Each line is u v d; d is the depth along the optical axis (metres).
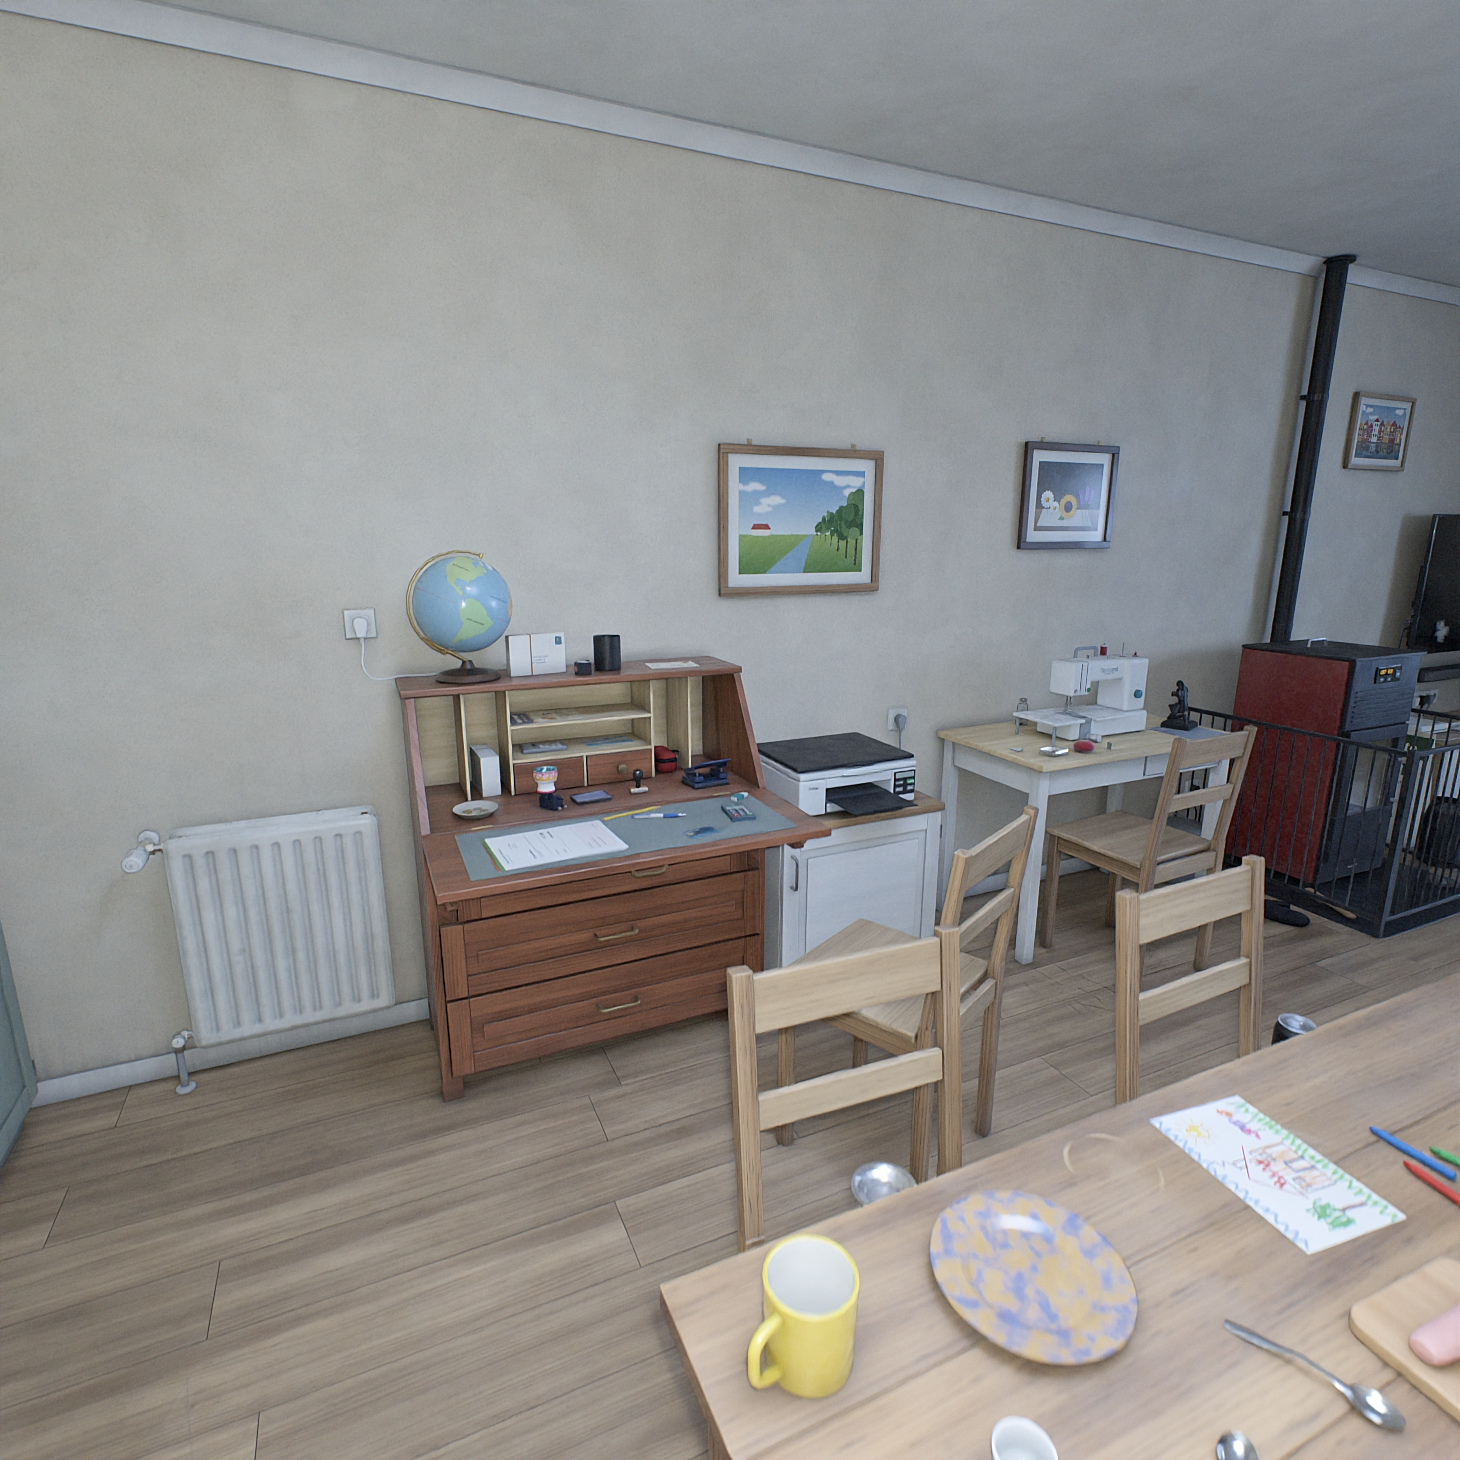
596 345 2.375
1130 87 2.142
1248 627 3.843
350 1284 1.664
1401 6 1.813
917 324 2.793
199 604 2.104
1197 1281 0.826
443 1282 1.669
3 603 1.942
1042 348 3.027
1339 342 3.694
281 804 2.282
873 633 2.980
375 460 2.202
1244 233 3.187
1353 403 3.821
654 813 2.173
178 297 1.958
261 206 1.988
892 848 2.642
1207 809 3.191
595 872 1.825
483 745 2.419
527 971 2.181
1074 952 2.979
